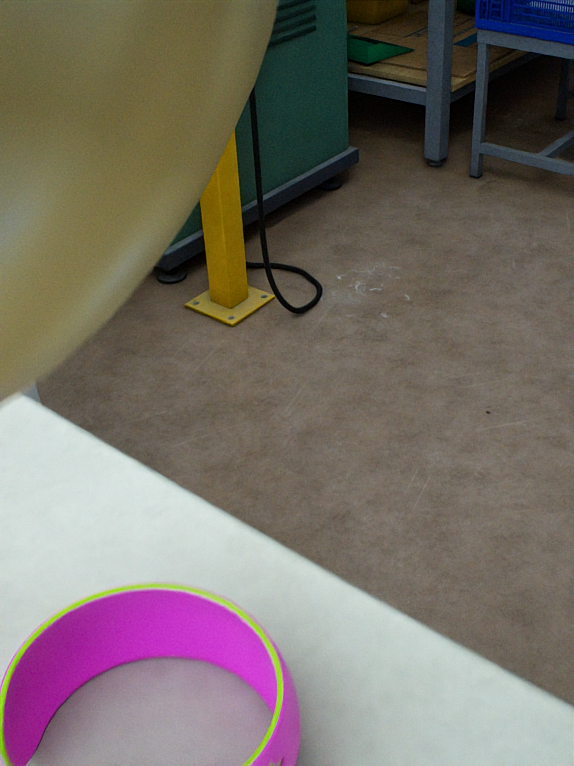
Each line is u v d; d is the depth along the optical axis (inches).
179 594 9.04
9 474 12.37
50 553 11.11
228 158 66.57
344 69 85.90
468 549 51.17
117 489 12.03
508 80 120.13
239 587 10.53
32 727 8.80
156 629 9.56
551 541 51.27
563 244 80.67
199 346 69.81
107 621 9.33
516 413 61.09
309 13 78.71
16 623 10.20
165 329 72.08
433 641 9.74
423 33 107.79
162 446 60.14
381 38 106.36
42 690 9.00
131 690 9.40
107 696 9.34
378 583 49.49
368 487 55.89
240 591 10.48
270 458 58.61
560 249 79.92
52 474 12.33
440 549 51.30
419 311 72.40
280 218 87.59
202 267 80.22
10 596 10.54
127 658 9.64
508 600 47.93
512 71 123.44
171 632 9.57
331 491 55.77
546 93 115.23
